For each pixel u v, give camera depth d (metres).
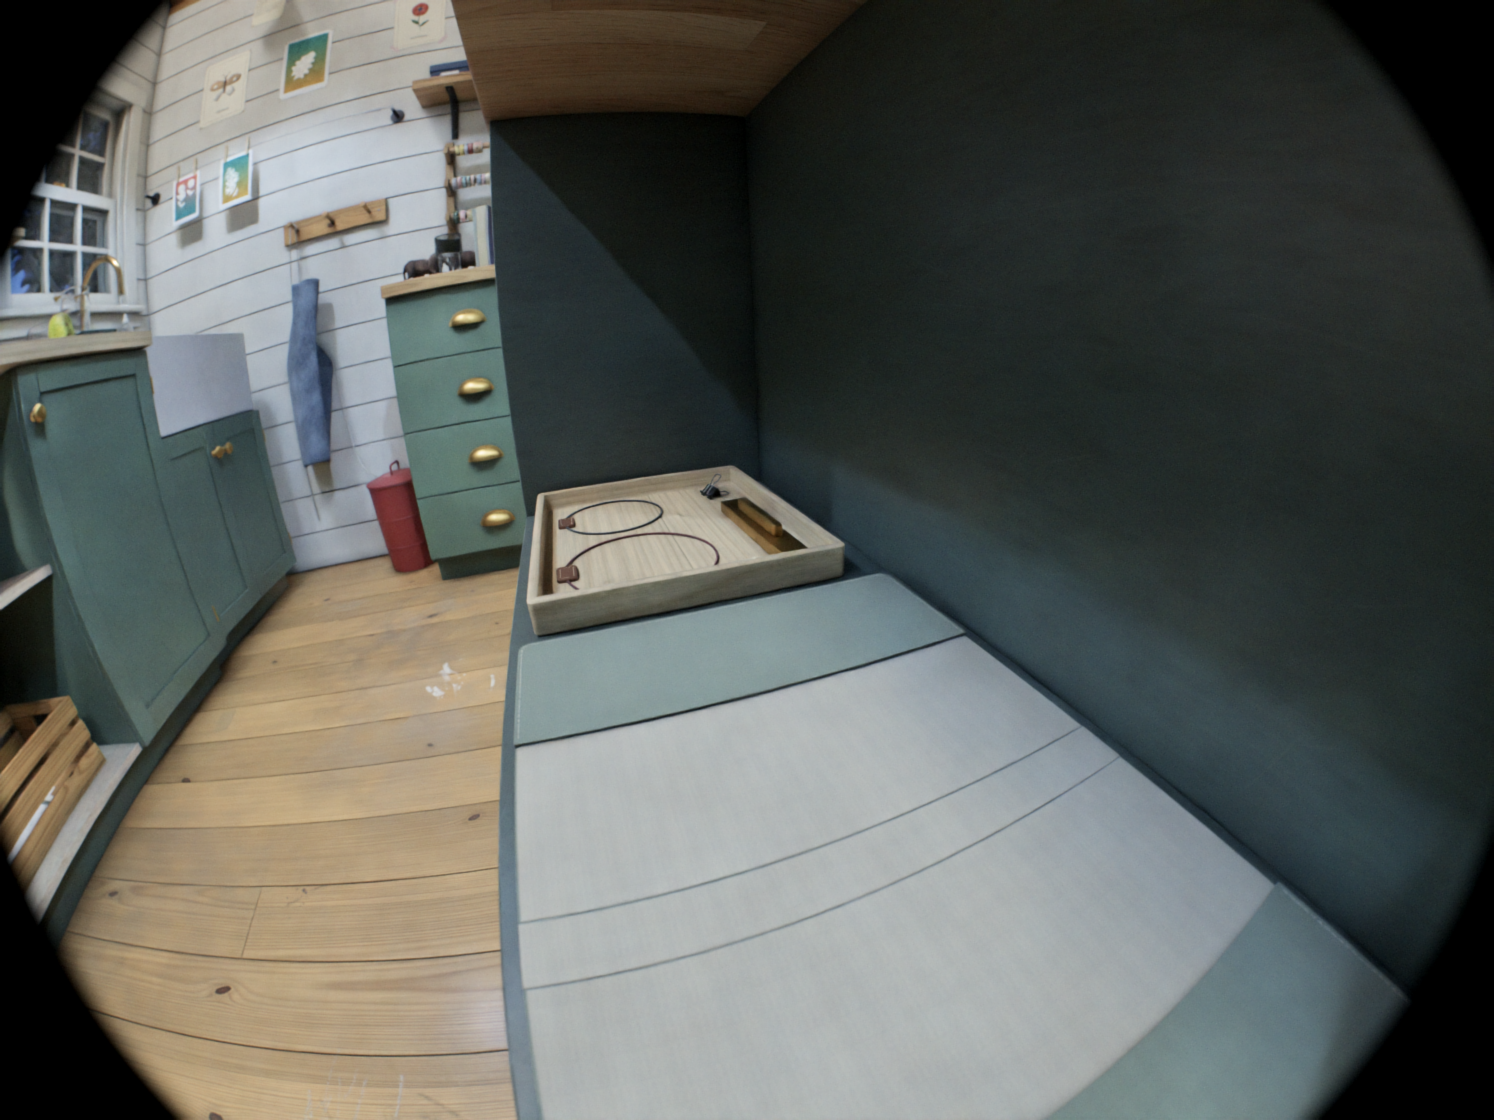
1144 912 0.109
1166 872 0.118
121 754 0.534
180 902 0.408
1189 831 0.129
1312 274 0.080
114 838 0.444
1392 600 0.074
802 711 0.215
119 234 0.767
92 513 0.526
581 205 0.392
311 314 1.258
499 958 0.488
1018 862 0.137
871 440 0.332
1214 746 0.135
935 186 0.219
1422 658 0.064
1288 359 0.096
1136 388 0.152
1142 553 0.162
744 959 0.118
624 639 0.269
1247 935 0.087
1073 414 0.182
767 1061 0.090
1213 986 0.078
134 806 0.529
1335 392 0.084
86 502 0.509
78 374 0.456
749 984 0.111
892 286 0.275
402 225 1.348
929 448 0.277
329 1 0.851
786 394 0.445
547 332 0.424
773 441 0.492
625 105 0.356
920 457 0.286
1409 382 0.061
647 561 0.354
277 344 1.314
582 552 0.369
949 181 0.209
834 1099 0.080
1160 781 0.155
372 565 1.639
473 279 1.163
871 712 0.212
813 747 0.195
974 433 0.241
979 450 0.240
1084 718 0.195
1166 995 0.083
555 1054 0.089
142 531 0.686
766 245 0.422
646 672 0.242
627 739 0.202
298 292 1.232
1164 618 0.155
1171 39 0.085
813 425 0.407
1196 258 0.115
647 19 0.226
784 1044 0.095
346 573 1.582
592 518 0.441
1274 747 0.112
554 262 0.403
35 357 0.324
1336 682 0.092
